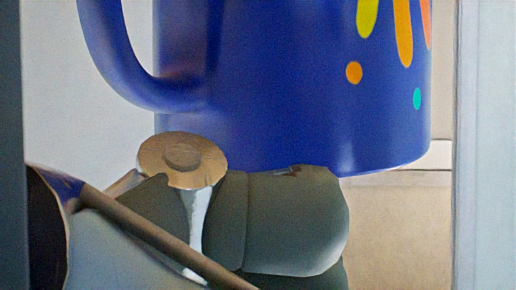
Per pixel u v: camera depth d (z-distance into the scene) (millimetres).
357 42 278
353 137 280
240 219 182
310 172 188
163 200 175
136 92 267
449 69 5427
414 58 292
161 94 270
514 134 3472
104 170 828
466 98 3456
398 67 286
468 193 3487
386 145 285
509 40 3441
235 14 276
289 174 188
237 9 276
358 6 277
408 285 5594
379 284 5603
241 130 279
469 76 3447
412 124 293
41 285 121
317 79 276
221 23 278
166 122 296
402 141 290
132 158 825
